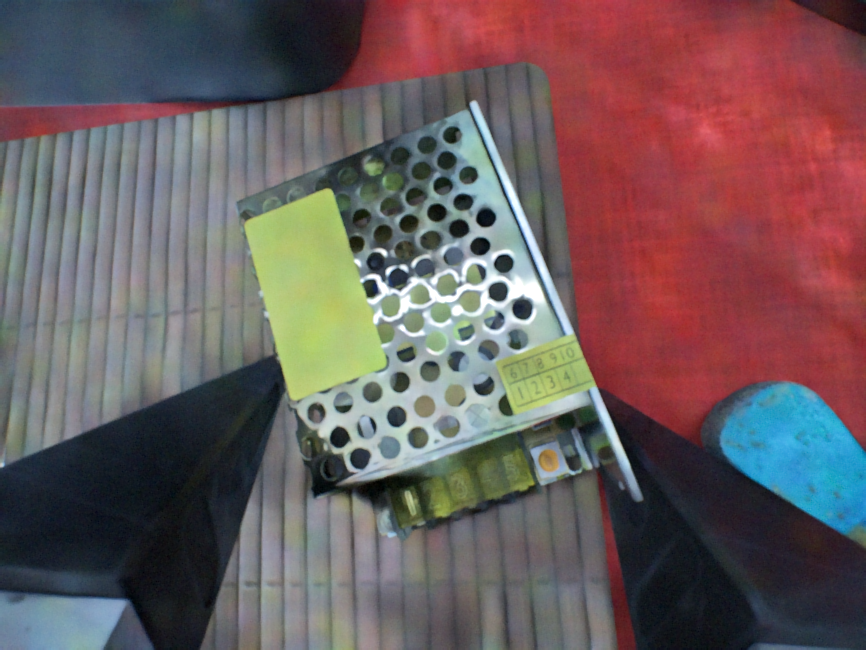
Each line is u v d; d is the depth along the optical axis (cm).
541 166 12.8
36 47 12.9
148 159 14.7
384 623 11.2
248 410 7.9
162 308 13.7
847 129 12.2
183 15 11.3
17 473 5.7
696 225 12.3
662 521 7.3
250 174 14.1
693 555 6.6
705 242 12.2
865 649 5.4
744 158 12.5
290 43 12.4
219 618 11.8
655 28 13.5
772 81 12.7
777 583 5.6
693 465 8.0
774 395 9.5
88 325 13.9
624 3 13.8
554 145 12.8
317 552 11.8
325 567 11.7
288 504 12.1
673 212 12.5
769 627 5.2
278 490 12.2
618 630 10.9
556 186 12.6
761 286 11.8
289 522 12.0
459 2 14.6
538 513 11.2
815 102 12.5
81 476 5.8
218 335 13.2
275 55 12.6
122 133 15.0
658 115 13.0
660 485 7.5
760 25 13.1
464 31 14.4
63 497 5.4
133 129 15.0
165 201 14.3
